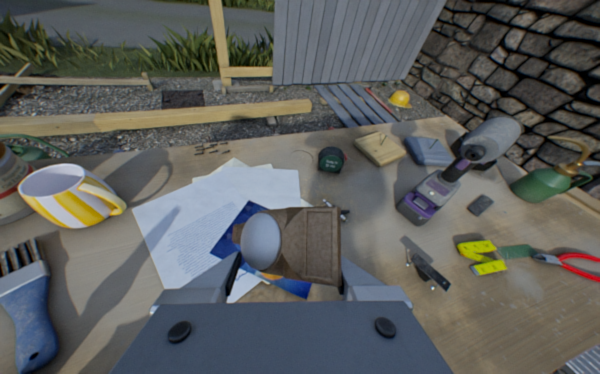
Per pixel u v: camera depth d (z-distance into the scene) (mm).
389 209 541
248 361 56
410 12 2395
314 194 543
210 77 2569
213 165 564
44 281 346
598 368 737
